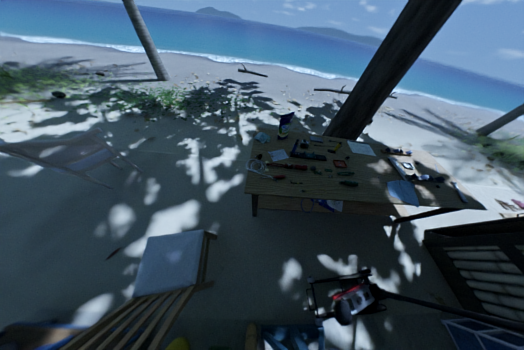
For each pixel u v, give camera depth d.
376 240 1.448
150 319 0.872
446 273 1.256
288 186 0.867
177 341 0.794
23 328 0.660
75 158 1.032
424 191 0.995
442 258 1.302
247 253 1.230
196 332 0.866
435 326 1.018
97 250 1.073
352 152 1.197
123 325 0.484
